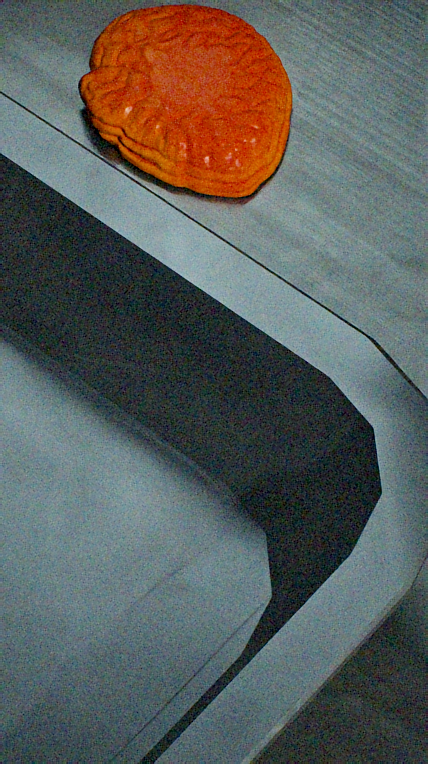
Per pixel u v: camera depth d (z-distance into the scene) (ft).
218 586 1.147
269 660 1.017
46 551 1.162
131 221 1.164
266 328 1.123
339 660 1.016
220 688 1.106
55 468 1.191
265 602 1.141
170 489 1.181
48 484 1.185
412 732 1.101
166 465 1.190
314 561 1.136
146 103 1.303
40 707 1.110
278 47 1.364
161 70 1.317
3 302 1.245
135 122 1.302
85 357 1.221
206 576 1.151
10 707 1.110
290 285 1.137
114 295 1.189
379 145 1.317
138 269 1.167
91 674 1.120
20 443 1.200
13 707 1.110
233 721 1.000
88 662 1.124
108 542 1.164
